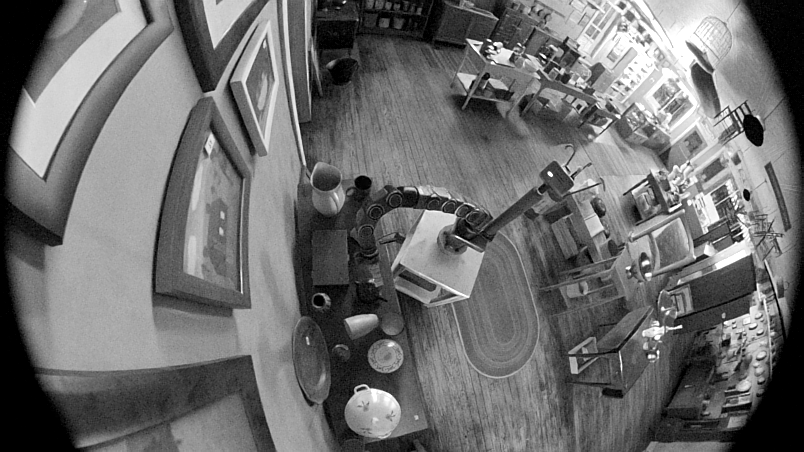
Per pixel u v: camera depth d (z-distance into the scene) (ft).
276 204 2.333
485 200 7.511
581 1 9.518
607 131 13.437
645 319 4.235
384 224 6.426
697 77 4.111
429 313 5.684
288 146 3.279
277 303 1.818
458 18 10.106
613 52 13.580
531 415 4.817
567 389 5.296
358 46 10.039
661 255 9.483
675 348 6.859
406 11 10.231
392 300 3.191
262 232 1.735
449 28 10.690
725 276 3.889
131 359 0.249
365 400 2.179
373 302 2.989
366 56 9.711
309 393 1.833
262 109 1.612
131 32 0.191
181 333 0.509
